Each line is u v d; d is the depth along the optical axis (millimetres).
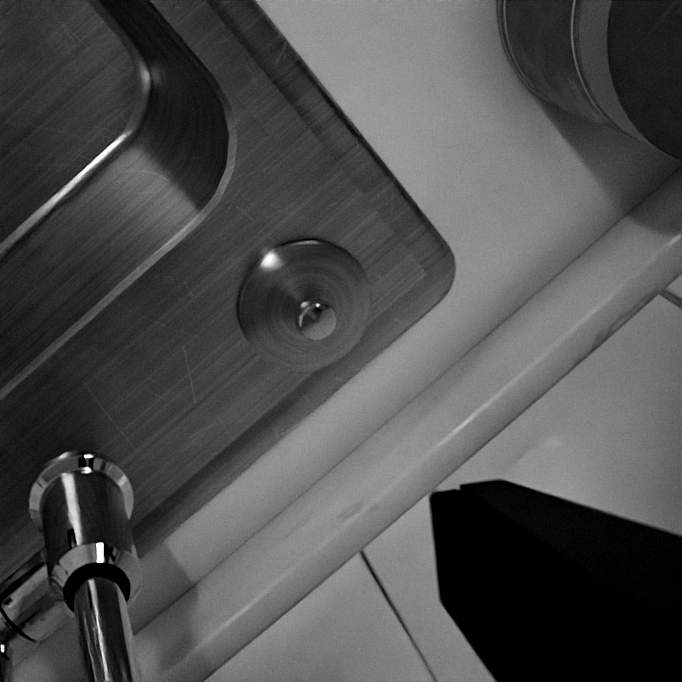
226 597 597
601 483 508
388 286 592
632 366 552
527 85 571
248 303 567
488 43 563
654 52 454
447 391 605
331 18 538
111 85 682
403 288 594
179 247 555
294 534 600
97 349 561
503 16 549
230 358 582
